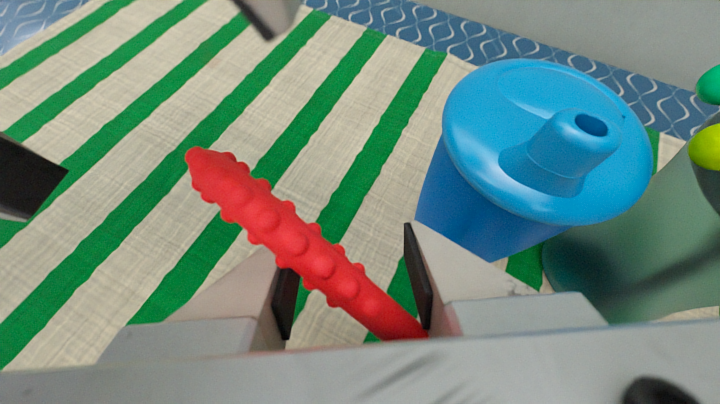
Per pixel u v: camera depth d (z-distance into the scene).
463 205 0.126
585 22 0.362
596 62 0.317
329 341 0.188
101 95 0.275
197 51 0.306
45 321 0.189
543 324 0.054
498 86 0.118
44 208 0.224
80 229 0.217
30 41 0.306
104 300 0.196
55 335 0.186
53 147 0.249
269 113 0.272
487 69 0.123
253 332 0.058
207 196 0.074
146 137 0.254
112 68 0.292
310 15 0.338
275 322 0.075
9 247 0.209
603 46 0.372
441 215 0.148
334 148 0.256
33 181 0.071
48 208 0.224
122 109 0.269
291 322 0.083
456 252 0.080
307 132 0.263
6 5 0.334
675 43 0.338
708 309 0.203
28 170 0.070
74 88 0.279
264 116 0.270
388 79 0.295
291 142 0.258
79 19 0.324
